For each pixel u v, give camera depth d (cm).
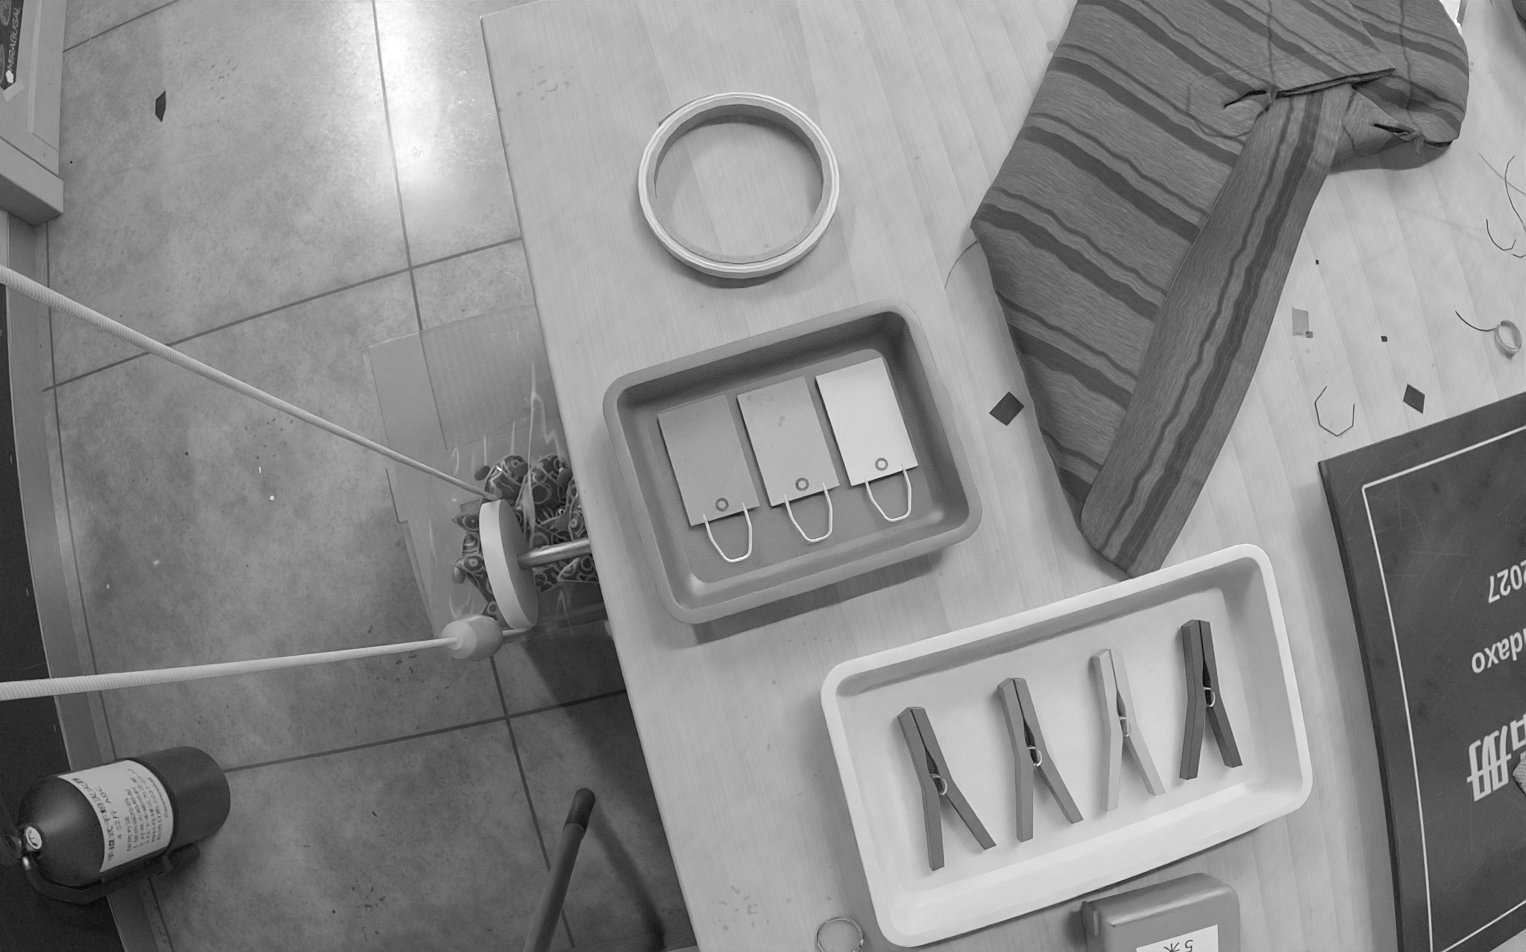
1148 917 40.5
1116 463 46.0
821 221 46.8
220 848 125.8
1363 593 43.3
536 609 63.3
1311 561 46.0
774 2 49.5
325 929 124.6
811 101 48.8
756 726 45.0
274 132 139.3
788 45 49.2
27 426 128.3
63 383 134.3
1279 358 47.3
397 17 141.7
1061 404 44.6
